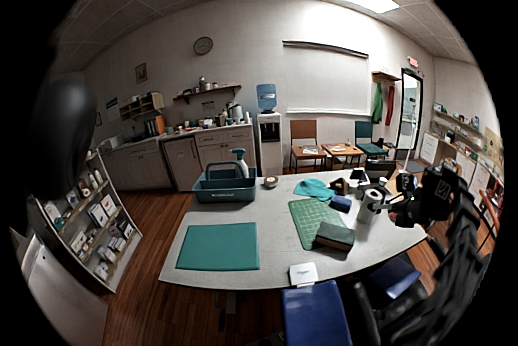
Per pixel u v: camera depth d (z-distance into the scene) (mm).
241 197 782
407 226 228
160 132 2094
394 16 737
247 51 1776
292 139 2459
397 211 266
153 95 1798
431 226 899
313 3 1248
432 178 154
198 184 855
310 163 2582
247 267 481
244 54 1800
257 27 1569
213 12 1390
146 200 2163
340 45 1622
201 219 712
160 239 1474
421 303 215
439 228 890
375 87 1907
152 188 2445
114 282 847
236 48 1747
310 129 2199
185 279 438
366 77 1908
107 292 755
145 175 2238
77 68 1100
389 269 473
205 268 481
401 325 172
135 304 761
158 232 1567
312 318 272
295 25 1524
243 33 1621
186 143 1890
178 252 542
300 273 429
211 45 1688
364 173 740
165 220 1751
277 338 553
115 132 2266
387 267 493
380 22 1152
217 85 2029
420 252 818
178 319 742
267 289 407
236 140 1877
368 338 190
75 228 720
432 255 697
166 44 1601
